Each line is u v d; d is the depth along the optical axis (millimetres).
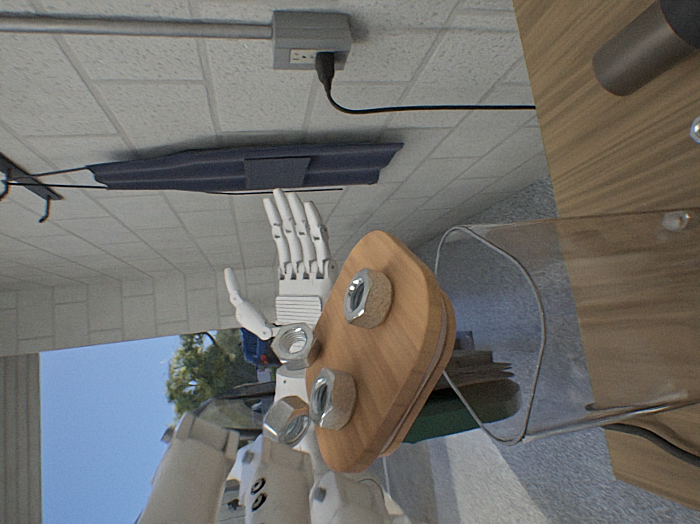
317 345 180
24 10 566
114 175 1029
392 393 124
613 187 340
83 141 930
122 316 2760
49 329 2657
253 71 762
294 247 445
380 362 135
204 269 2775
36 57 656
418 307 126
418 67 816
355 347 154
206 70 742
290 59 659
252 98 848
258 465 95
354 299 149
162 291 2841
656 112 299
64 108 798
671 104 288
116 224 1560
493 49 790
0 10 561
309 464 104
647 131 307
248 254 2461
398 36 718
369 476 427
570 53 371
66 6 568
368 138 1105
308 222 430
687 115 279
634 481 346
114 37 636
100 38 634
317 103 900
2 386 2750
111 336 2725
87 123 860
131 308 2781
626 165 327
